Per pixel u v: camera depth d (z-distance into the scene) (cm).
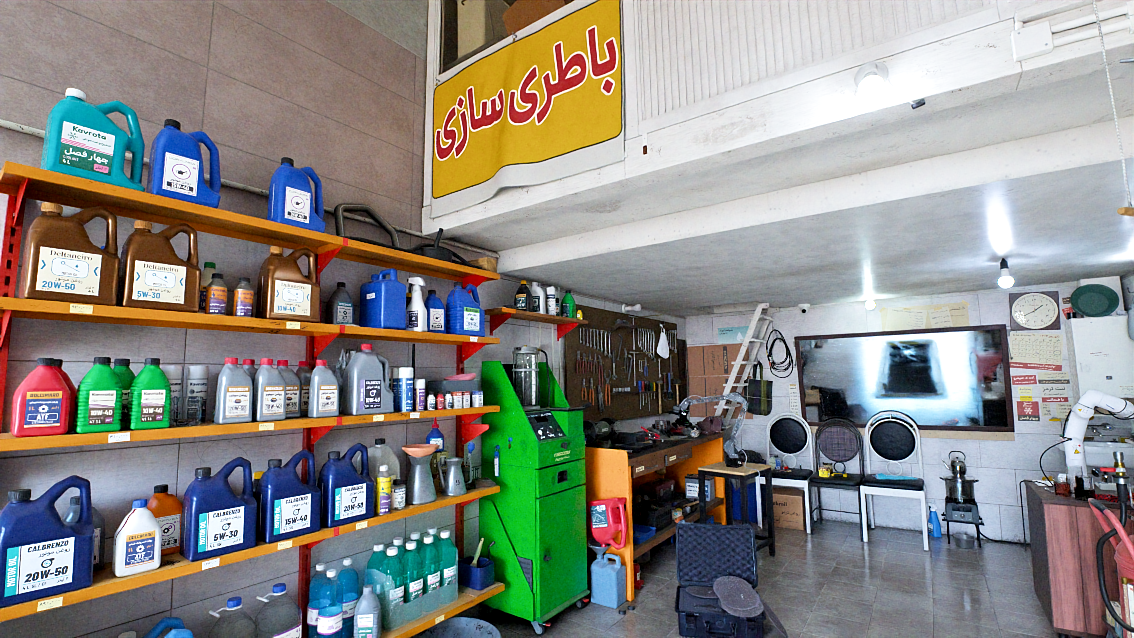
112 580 141.7
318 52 232.6
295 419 189.2
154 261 155.4
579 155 212.7
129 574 145.3
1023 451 388.8
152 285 154.4
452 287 289.7
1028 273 345.3
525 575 267.7
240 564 190.0
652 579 338.3
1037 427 385.0
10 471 142.2
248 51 206.9
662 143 191.1
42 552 129.1
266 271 185.6
